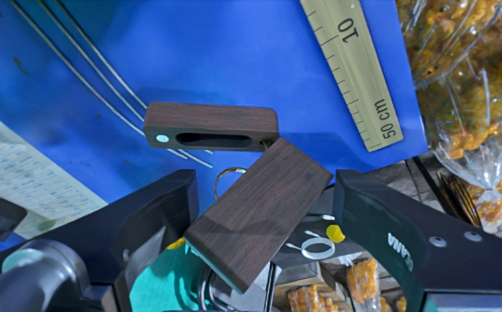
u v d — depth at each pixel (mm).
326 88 189
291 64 178
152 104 140
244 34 167
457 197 961
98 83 194
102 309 58
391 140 210
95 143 235
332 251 918
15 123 223
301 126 212
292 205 122
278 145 138
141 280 655
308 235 886
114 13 162
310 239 897
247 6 156
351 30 157
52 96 204
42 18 166
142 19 163
